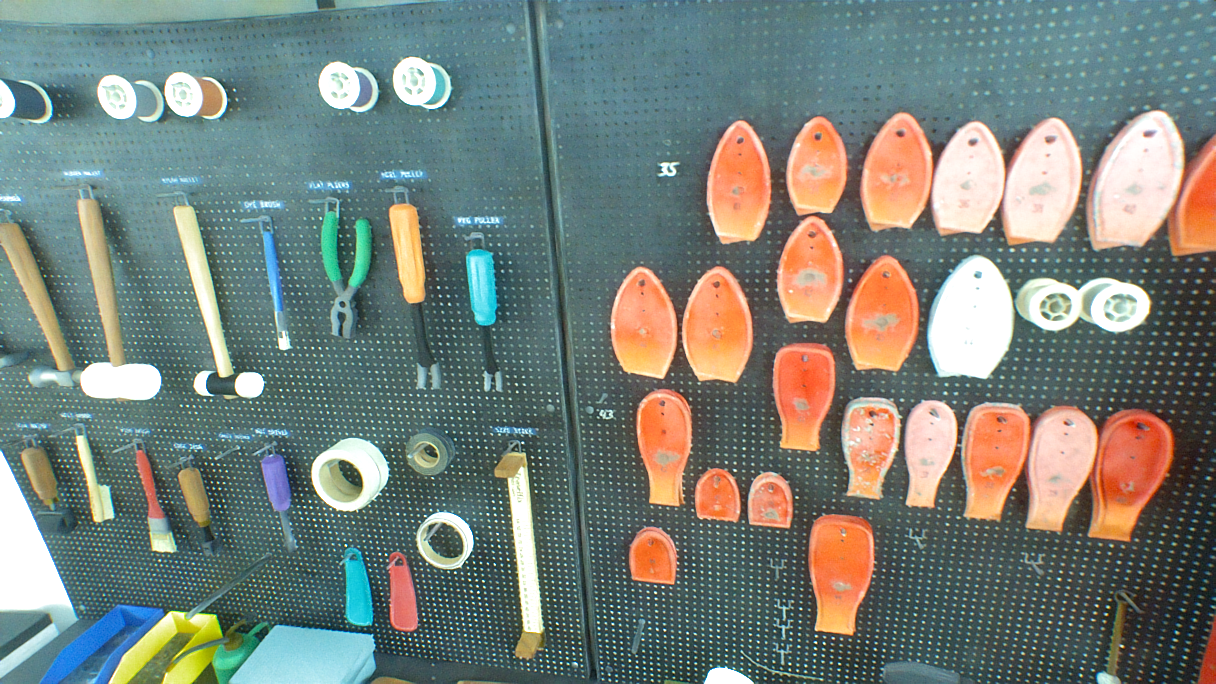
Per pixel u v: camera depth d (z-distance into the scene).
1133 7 0.732
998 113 0.789
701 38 0.822
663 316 0.959
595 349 1.007
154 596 1.427
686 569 1.134
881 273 0.864
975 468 0.935
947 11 0.762
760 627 1.138
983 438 0.917
